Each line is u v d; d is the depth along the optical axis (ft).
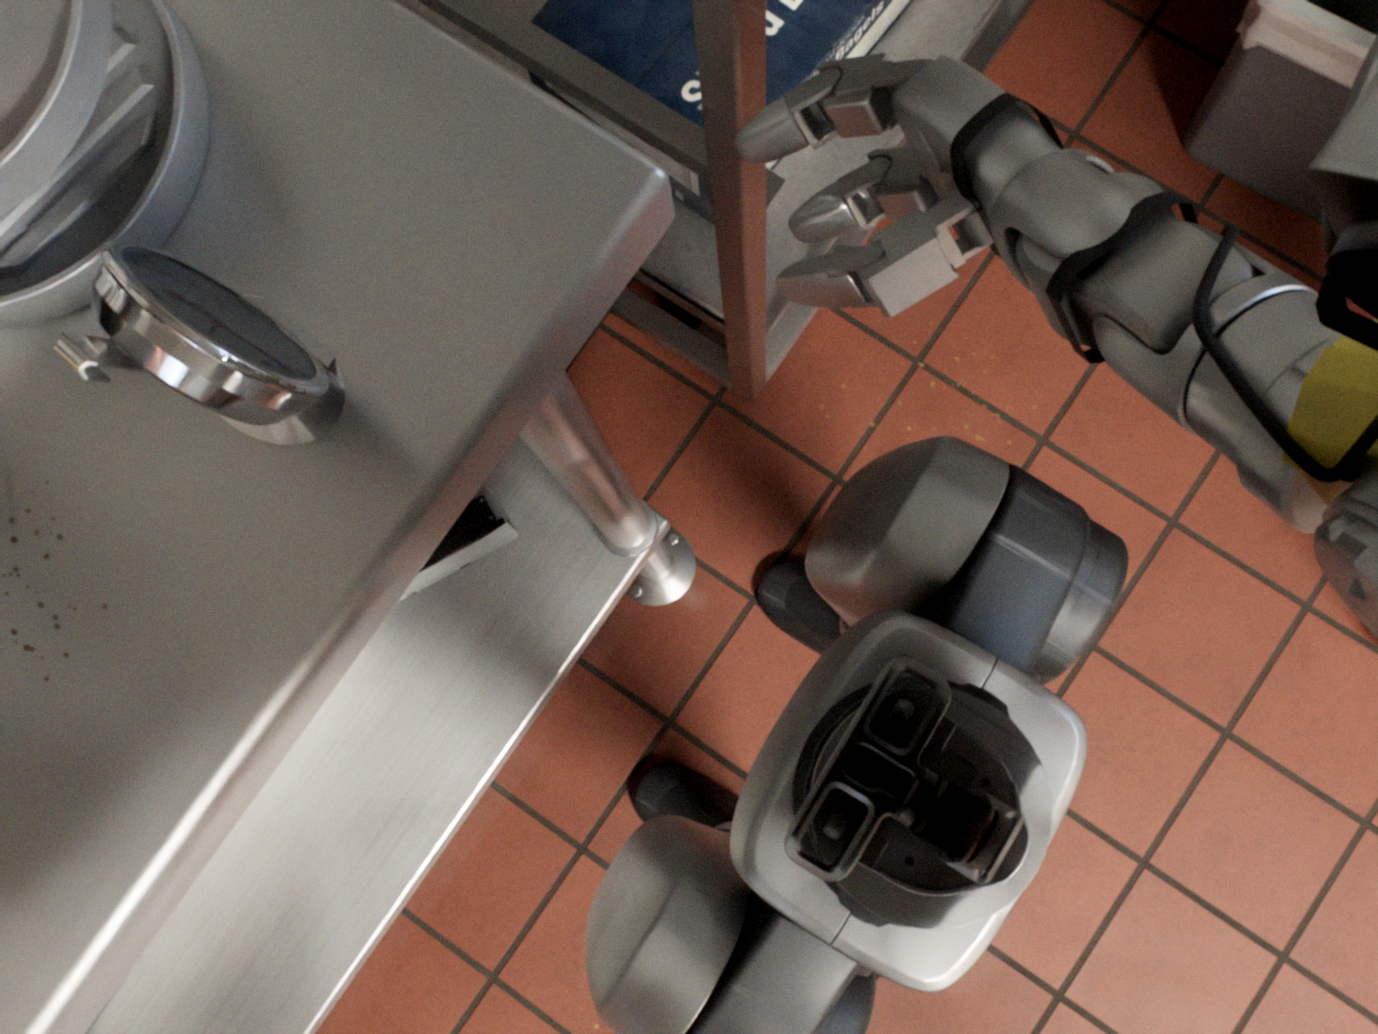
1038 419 4.221
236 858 3.316
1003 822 1.355
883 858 1.440
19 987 1.208
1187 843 3.968
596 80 2.692
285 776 3.344
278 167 1.333
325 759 3.345
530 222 1.305
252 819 3.331
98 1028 3.266
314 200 1.324
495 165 1.318
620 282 1.383
